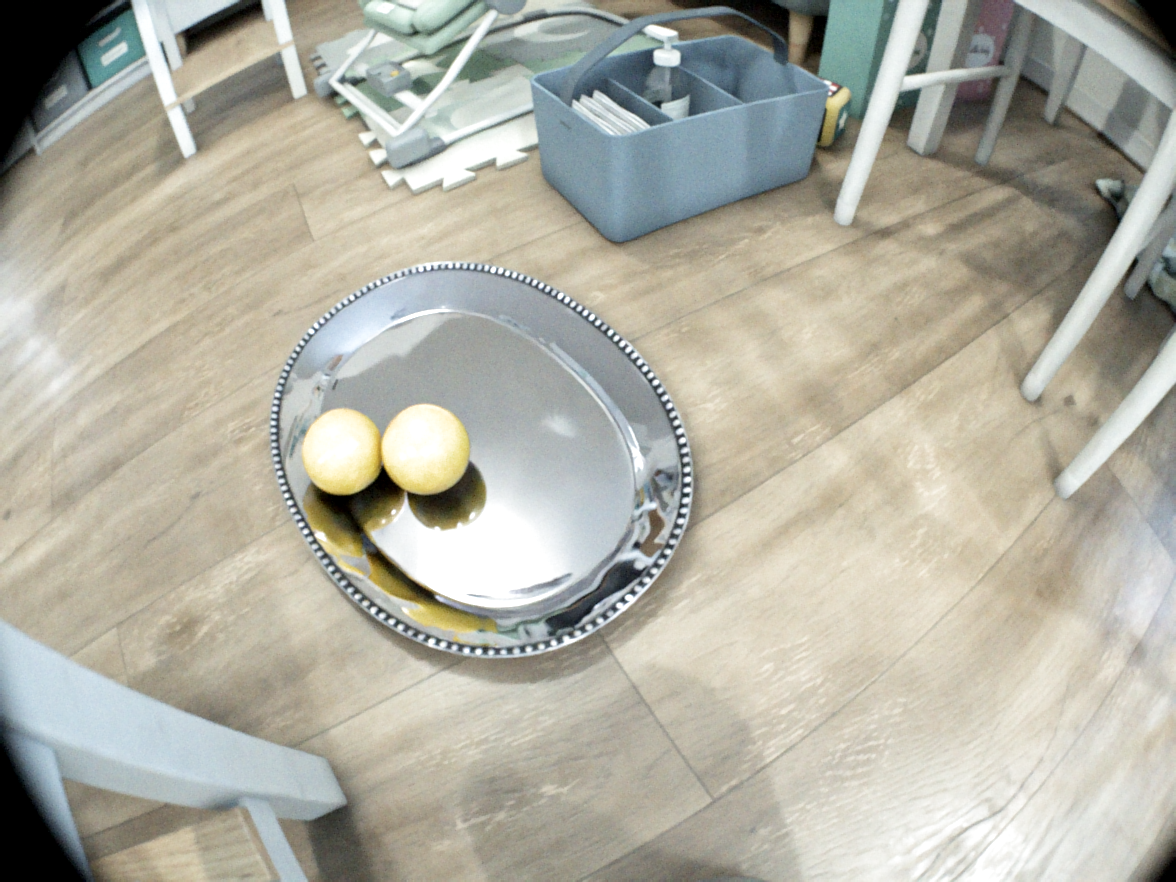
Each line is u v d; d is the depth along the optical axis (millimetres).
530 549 507
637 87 746
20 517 502
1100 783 373
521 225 721
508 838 388
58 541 491
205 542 503
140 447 559
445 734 428
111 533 502
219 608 470
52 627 436
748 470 548
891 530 516
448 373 600
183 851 229
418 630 445
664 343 622
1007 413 584
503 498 530
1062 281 709
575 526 517
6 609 435
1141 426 579
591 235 709
